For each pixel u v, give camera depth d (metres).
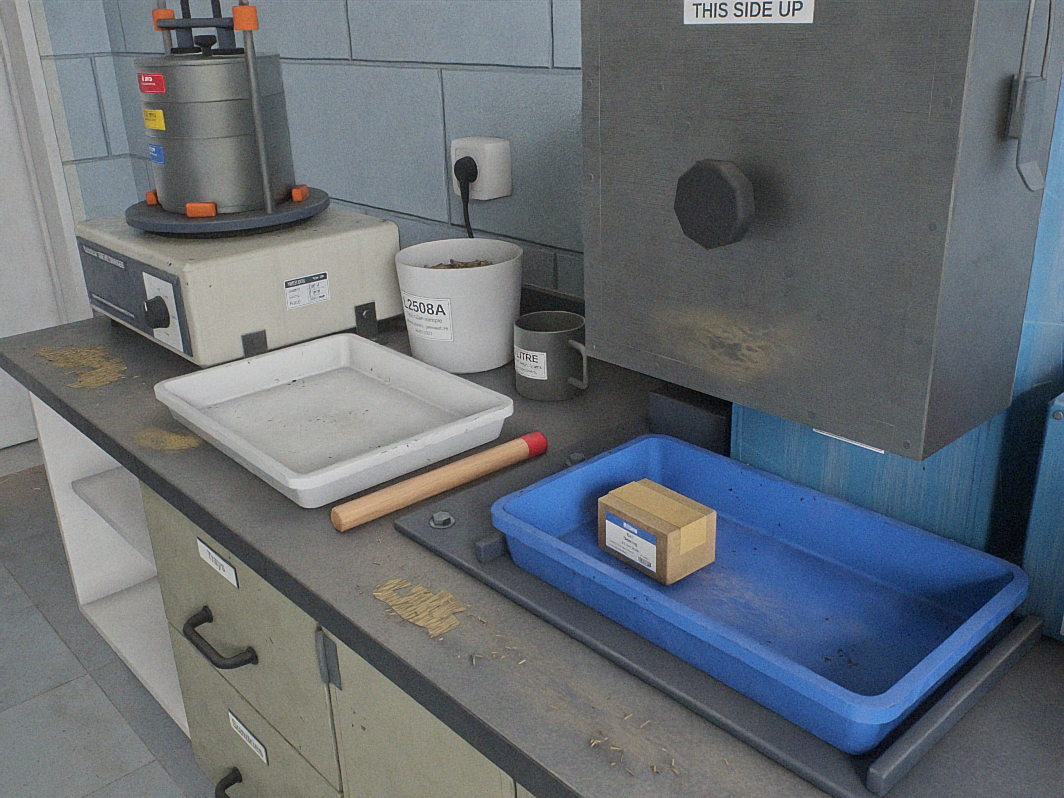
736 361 0.713
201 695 1.279
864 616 0.769
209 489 1.044
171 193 1.412
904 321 0.605
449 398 1.208
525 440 1.076
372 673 0.861
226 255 1.306
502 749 0.682
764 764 0.646
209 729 1.295
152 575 1.829
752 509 0.897
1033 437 0.808
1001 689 0.689
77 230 1.540
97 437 1.225
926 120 0.561
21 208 2.554
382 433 1.158
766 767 0.644
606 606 0.773
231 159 1.388
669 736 0.674
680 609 0.697
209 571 1.120
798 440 0.909
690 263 0.720
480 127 1.482
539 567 0.826
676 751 0.660
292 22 1.794
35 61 2.348
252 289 1.334
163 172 1.407
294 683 1.016
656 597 0.711
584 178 0.775
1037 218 0.650
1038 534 0.720
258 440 1.151
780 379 0.688
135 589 1.793
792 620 0.767
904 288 0.599
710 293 0.713
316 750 1.021
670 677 0.713
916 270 0.590
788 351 0.676
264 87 1.395
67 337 1.554
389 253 1.469
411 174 1.647
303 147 1.886
